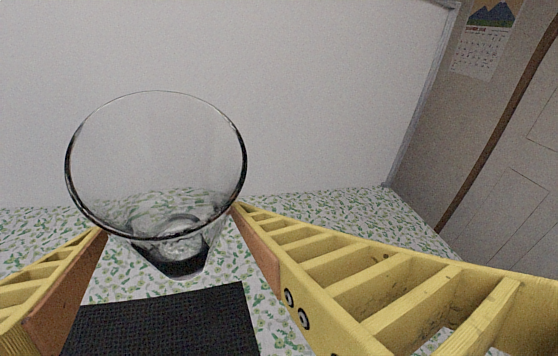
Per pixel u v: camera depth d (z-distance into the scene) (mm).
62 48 387
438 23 585
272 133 646
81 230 521
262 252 56
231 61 510
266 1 458
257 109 594
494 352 373
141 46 437
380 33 563
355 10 515
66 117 460
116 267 459
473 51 1084
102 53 419
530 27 810
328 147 730
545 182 812
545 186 812
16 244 437
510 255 950
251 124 613
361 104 673
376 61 606
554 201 778
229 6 445
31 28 350
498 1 916
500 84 970
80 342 313
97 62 425
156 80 485
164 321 383
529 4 803
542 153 822
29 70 384
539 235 829
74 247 54
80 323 339
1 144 436
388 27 559
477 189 1142
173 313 399
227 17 456
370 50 584
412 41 598
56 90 423
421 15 560
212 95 541
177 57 472
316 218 697
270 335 395
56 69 402
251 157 671
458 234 1256
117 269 455
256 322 413
